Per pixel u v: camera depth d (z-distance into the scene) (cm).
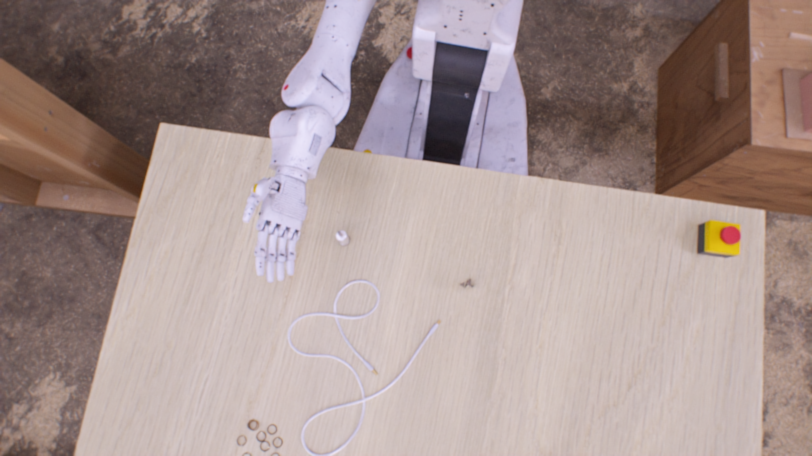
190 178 124.5
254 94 210.6
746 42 152.8
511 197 124.8
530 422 114.5
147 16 216.9
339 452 112.6
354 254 121.4
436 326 117.7
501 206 124.3
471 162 153.0
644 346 118.2
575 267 121.6
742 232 123.9
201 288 119.3
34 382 186.9
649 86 214.0
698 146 175.4
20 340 189.8
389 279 120.4
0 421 184.0
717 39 171.0
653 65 216.0
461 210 123.9
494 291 120.2
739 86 155.3
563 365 117.1
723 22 168.4
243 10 218.2
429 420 114.3
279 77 212.3
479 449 113.2
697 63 182.6
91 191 196.8
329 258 121.1
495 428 114.1
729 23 164.7
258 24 216.9
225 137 126.7
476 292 120.1
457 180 125.4
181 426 113.2
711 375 117.1
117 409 113.7
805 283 198.4
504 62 108.4
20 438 182.9
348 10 100.5
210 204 123.2
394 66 173.0
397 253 121.6
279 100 210.3
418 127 153.8
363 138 167.6
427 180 125.3
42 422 184.0
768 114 146.5
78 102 208.8
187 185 124.1
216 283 119.5
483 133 168.7
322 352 116.8
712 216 124.6
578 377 116.6
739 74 156.0
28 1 217.5
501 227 123.2
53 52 213.0
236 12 217.9
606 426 114.6
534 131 209.3
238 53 214.2
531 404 115.3
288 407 114.3
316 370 116.0
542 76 214.2
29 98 112.5
